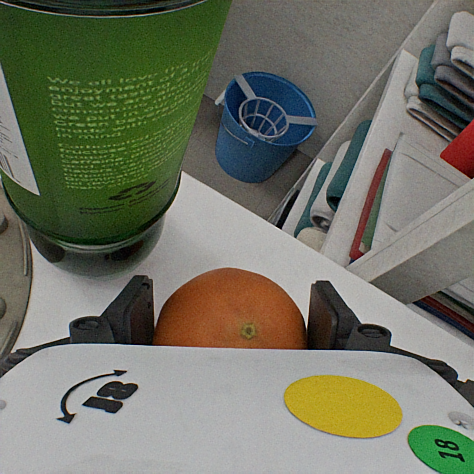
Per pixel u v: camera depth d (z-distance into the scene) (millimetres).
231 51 1265
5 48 57
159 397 65
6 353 155
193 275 198
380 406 64
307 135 1183
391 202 399
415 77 581
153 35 61
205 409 62
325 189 762
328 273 222
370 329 119
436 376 79
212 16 68
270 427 58
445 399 69
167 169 109
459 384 102
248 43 1213
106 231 120
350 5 980
